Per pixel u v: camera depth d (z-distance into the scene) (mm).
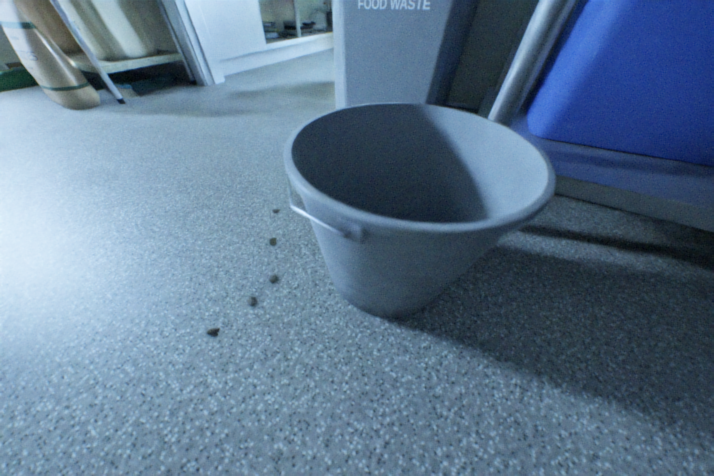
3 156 754
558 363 317
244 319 364
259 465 249
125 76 1548
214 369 315
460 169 356
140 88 1284
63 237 493
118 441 264
